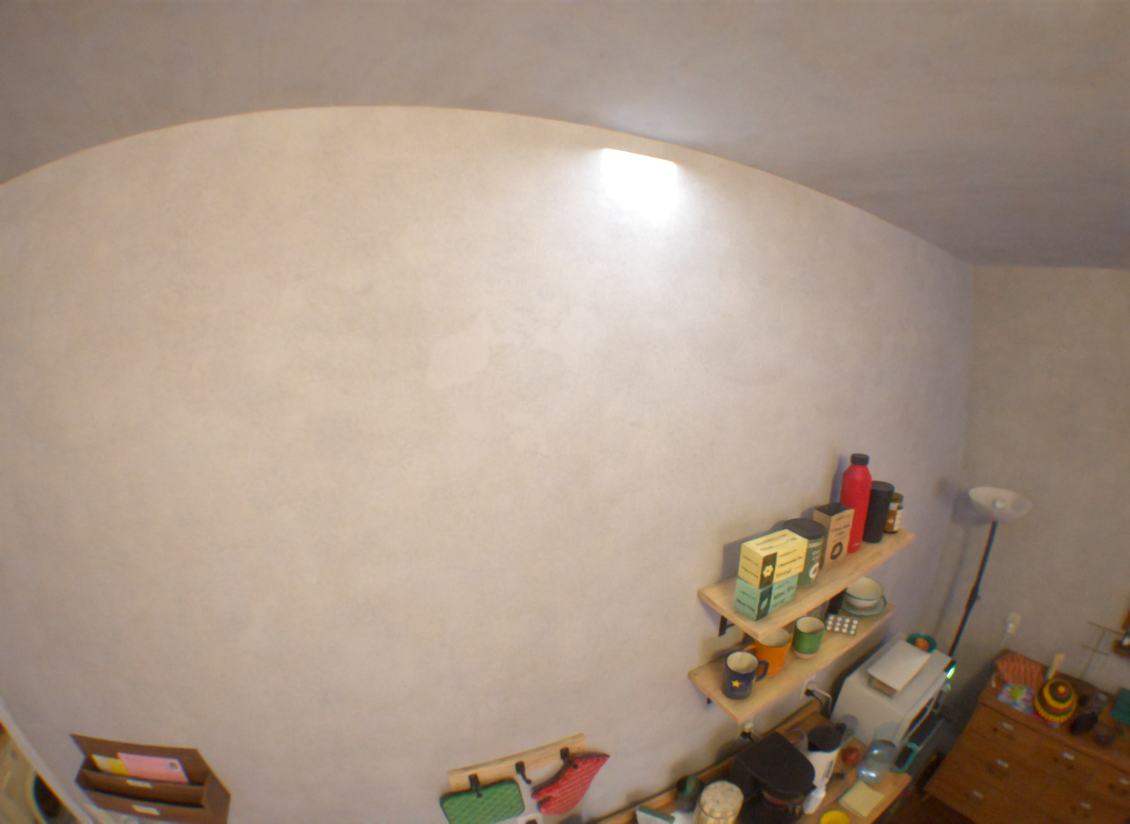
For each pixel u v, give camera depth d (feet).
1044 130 1.112
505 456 2.268
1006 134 1.336
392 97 1.650
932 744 3.302
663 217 2.451
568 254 2.245
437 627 2.237
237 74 1.111
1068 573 3.498
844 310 3.330
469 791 2.361
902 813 3.981
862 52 1.164
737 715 2.623
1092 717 1.962
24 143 0.625
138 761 1.342
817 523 2.990
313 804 1.986
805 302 3.084
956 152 1.763
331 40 1.115
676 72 1.579
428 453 2.097
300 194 1.643
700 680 3.054
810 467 3.392
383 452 2.002
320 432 1.860
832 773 3.201
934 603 5.768
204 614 1.659
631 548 2.704
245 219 1.551
